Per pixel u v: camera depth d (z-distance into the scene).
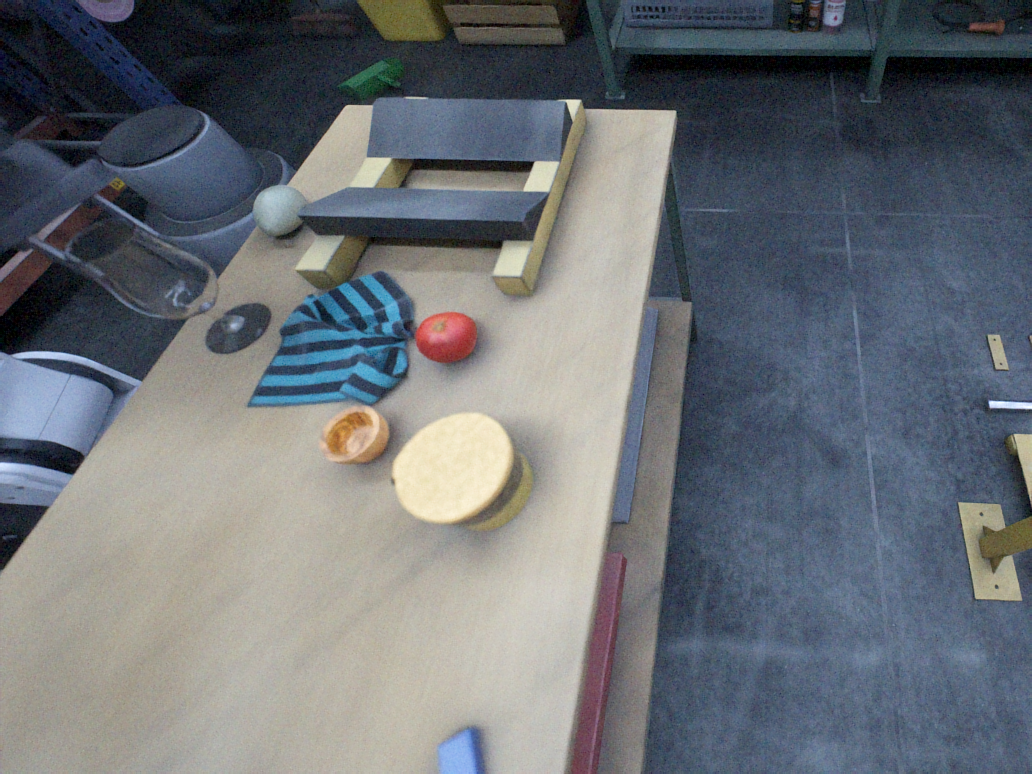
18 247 0.514
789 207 1.834
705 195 1.873
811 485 1.301
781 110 2.138
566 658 0.475
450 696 0.460
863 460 1.334
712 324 1.569
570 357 0.648
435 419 0.606
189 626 0.493
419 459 0.491
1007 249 1.712
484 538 0.533
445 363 0.646
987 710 1.049
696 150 2.009
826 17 2.070
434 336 0.605
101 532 0.541
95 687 0.467
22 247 0.516
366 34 2.516
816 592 1.170
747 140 2.037
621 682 0.909
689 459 1.342
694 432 1.382
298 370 0.640
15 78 1.826
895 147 2.000
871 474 1.314
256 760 0.438
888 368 1.478
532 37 2.391
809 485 1.301
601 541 0.530
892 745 1.021
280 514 0.549
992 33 2.108
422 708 0.456
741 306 1.604
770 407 1.418
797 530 1.243
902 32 2.124
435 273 0.726
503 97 2.218
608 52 2.031
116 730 0.450
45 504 0.773
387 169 0.788
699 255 1.719
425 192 0.742
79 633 0.491
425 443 0.499
